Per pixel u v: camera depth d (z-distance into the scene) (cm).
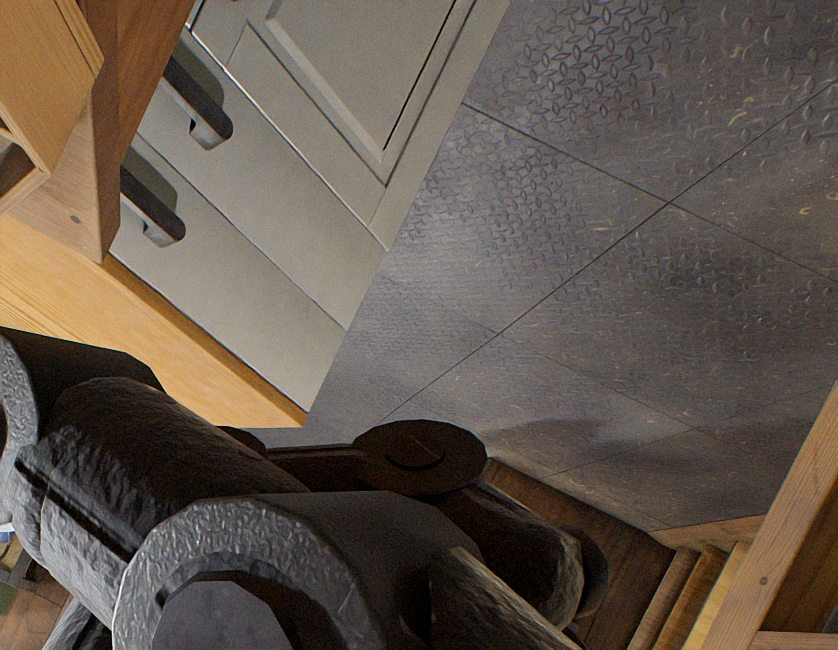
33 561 269.8
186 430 5.9
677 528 263.9
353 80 95.0
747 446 201.0
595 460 243.7
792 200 130.4
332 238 98.7
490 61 129.7
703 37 112.7
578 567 7.4
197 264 90.2
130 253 85.9
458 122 143.8
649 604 278.6
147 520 5.5
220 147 88.5
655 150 131.9
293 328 98.8
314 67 92.1
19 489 6.2
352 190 98.5
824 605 114.3
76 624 7.3
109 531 5.6
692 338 171.1
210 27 84.9
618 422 216.4
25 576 244.6
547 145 140.0
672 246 149.3
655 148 131.6
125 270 86.1
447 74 101.7
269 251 94.6
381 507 5.3
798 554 114.2
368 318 223.1
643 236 150.0
